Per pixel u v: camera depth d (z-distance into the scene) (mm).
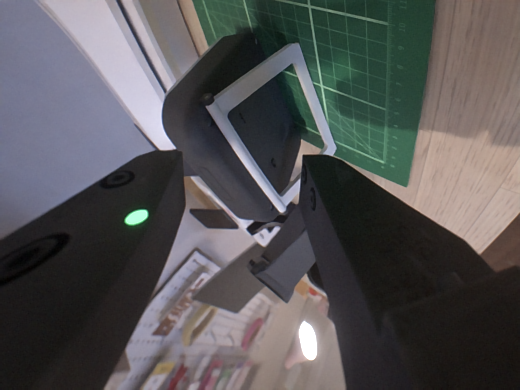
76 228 51
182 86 115
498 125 111
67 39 415
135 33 202
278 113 175
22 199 425
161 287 705
